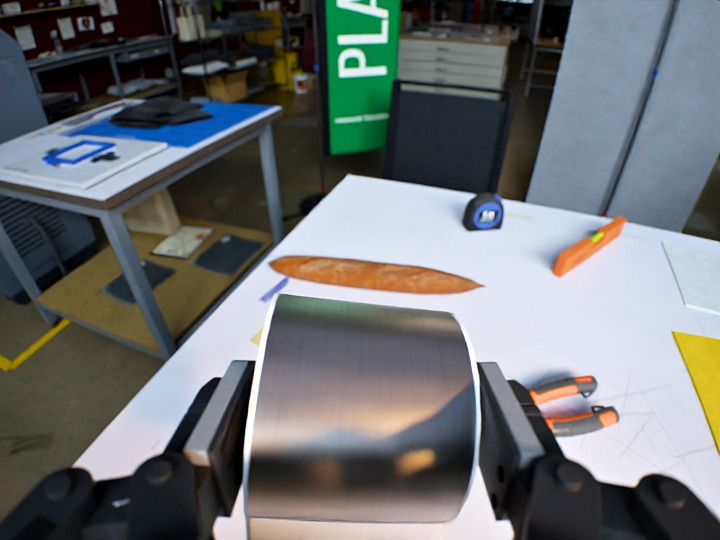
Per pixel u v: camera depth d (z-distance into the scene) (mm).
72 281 1726
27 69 1589
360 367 96
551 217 764
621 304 550
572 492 63
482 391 96
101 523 62
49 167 1083
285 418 88
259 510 92
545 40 5835
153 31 5940
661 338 492
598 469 353
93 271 1790
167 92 6178
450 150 1979
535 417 89
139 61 5798
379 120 2409
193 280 1732
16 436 1278
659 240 697
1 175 1114
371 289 569
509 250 667
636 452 364
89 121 1588
